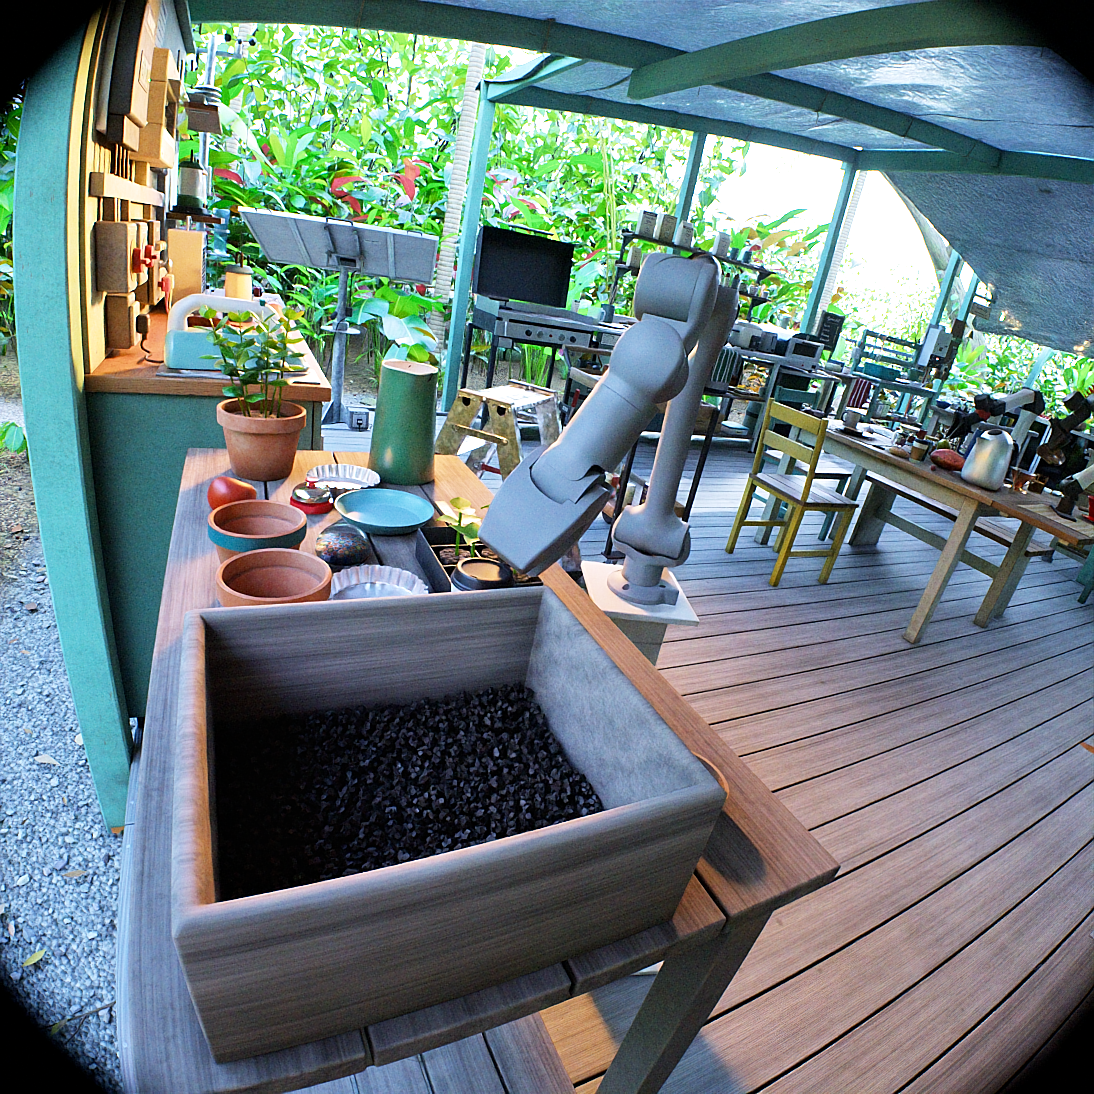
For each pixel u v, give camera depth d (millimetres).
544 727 547
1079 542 2058
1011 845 1620
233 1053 280
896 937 1303
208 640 435
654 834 350
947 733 2098
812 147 5240
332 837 417
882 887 1434
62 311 910
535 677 575
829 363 6036
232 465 986
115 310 1154
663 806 347
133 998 298
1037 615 3333
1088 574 4007
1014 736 2148
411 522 943
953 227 6039
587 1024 1044
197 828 276
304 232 3504
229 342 931
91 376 1037
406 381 1024
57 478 1014
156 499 1194
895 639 2714
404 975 309
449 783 478
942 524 4751
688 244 4942
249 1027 275
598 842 328
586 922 365
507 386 2402
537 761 512
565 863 323
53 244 861
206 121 2019
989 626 3052
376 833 405
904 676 2429
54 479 1012
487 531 590
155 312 1770
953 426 2735
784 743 1906
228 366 877
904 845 1575
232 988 257
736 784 559
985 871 1519
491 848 300
